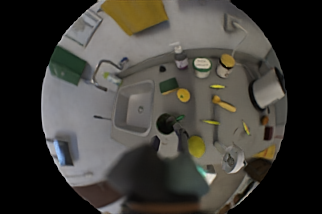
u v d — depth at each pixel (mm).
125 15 92
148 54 388
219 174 658
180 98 327
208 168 376
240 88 231
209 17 104
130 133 417
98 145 670
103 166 613
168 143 319
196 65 276
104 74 412
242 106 216
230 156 98
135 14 101
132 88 538
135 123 581
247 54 160
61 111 226
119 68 368
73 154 249
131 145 396
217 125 255
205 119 283
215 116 267
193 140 228
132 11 84
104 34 172
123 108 605
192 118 306
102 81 674
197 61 278
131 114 620
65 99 286
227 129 232
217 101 270
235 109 215
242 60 225
